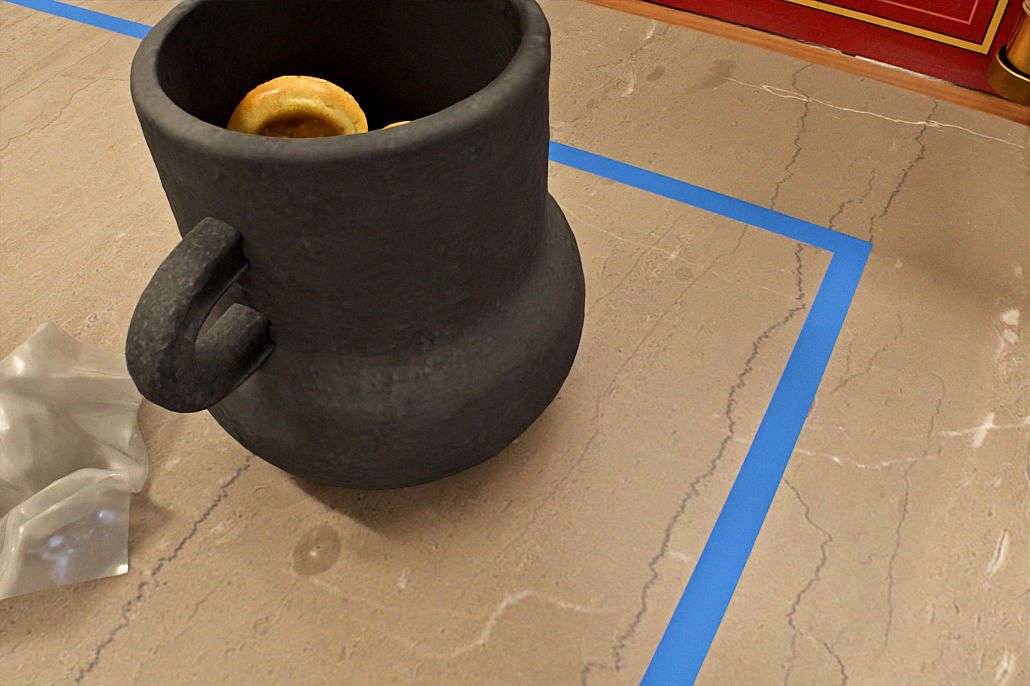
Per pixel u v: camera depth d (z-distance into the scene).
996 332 0.539
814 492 0.464
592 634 0.414
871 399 0.506
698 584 0.430
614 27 0.795
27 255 0.599
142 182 0.652
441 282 0.364
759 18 1.195
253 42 0.424
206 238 0.330
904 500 0.459
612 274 0.578
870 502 0.459
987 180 0.644
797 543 0.444
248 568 0.438
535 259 0.417
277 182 0.311
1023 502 0.456
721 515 0.456
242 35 0.417
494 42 0.414
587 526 0.454
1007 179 0.644
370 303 0.359
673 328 0.545
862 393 0.509
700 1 1.221
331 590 0.430
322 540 0.449
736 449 0.484
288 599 0.427
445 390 0.394
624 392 0.512
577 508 0.461
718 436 0.490
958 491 0.462
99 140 0.691
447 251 0.355
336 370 0.385
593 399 0.509
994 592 0.421
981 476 0.468
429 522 0.456
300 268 0.343
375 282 0.350
